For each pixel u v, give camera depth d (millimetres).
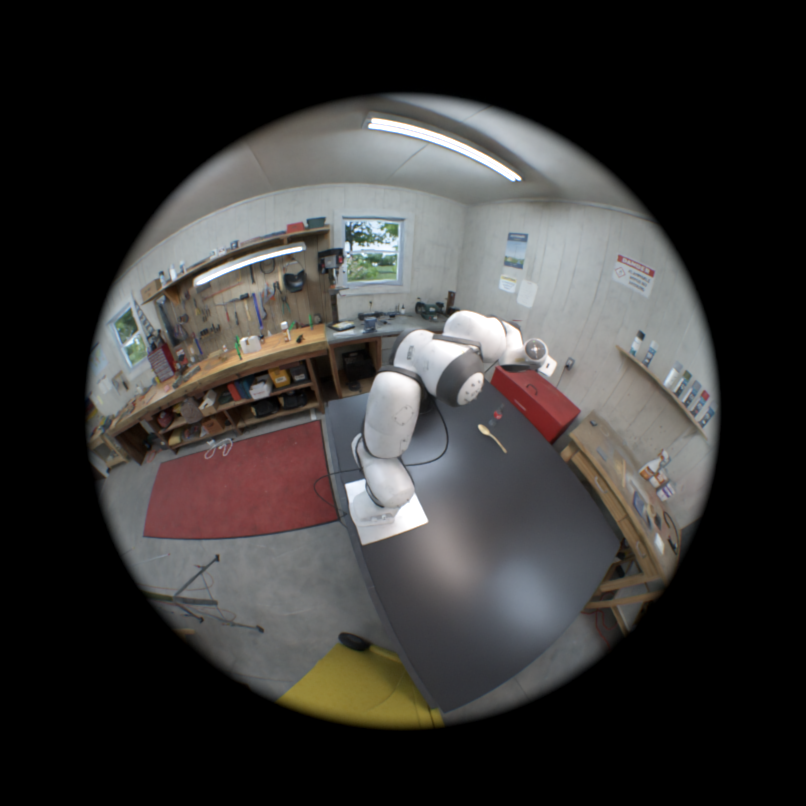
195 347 1354
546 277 1159
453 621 394
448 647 307
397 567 569
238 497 1275
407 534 672
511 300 1658
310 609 746
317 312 1940
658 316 348
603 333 864
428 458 953
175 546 626
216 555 797
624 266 437
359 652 474
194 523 911
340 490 801
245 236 946
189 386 1110
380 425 355
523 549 585
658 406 505
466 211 1531
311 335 1694
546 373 560
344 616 755
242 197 561
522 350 497
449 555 604
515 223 1106
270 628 523
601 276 670
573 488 775
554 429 1049
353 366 2264
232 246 870
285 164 386
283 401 1882
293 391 1918
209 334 1390
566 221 649
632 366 687
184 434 1468
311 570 982
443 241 1826
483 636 324
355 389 2238
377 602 459
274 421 2037
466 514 735
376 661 424
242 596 640
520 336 540
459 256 2039
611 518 877
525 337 1668
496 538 642
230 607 514
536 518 686
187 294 900
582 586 358
